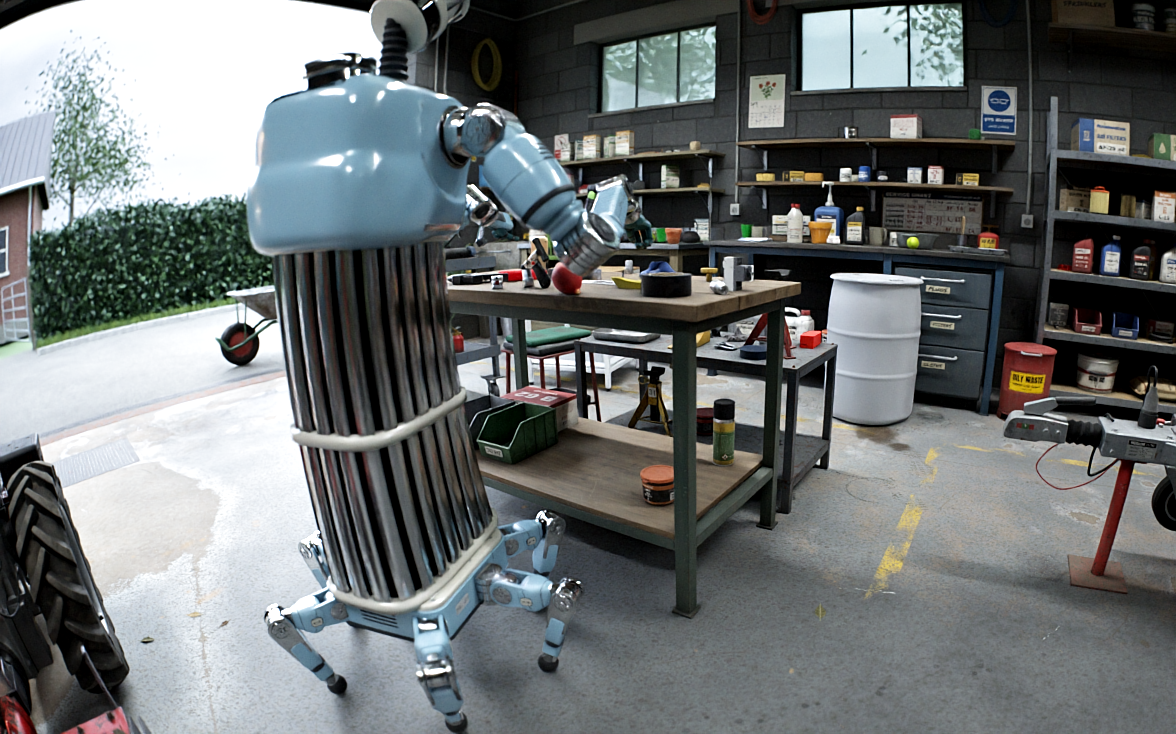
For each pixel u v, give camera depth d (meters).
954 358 2.964
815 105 3.658
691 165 4.189
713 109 4.005
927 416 2.963
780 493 2.086
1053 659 1.148
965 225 3.384
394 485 0.916
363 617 0.970
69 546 0.638
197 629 1.046
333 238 0.736
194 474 1.901
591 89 4.479
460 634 1.249
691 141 4.145
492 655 1.190
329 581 0.946
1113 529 1.406
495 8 4.429
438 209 0.923
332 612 0.949
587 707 1.061
